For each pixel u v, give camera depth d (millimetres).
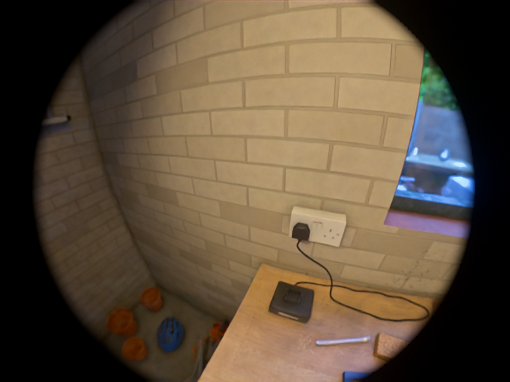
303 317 394
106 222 941
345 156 370
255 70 369
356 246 448
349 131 345
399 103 278
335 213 432
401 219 404
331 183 410
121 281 1051
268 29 317
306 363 313
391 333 338
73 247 745
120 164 793
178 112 507
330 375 280
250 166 484
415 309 380
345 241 457
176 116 517
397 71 256
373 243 422
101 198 898
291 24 295
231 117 445
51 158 612
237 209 571
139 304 1181
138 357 747
